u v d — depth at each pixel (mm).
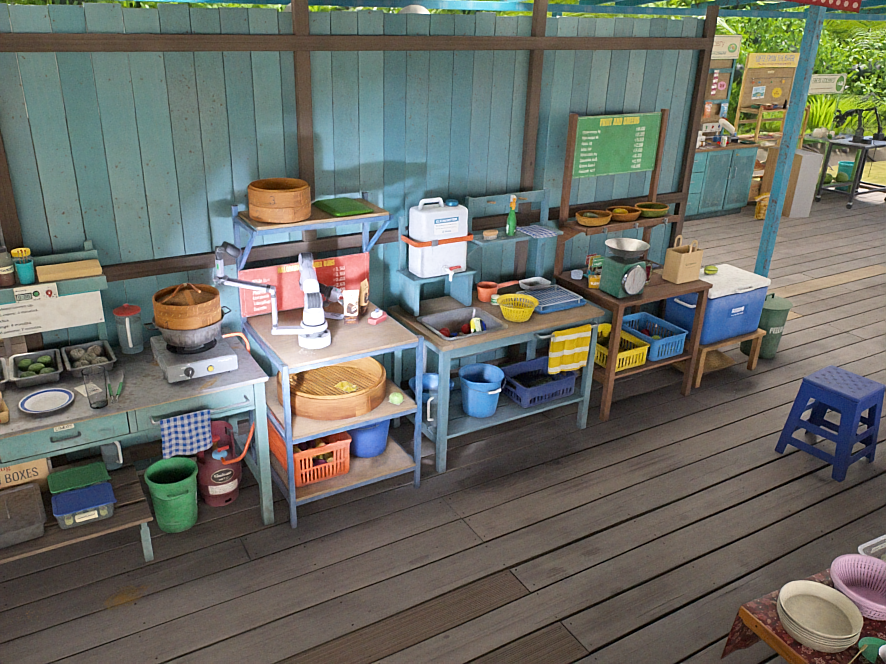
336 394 3638
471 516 3621
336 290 3609
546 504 3723
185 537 3432
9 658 2776
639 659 2839
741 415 4605
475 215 4347
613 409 4642
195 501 3479
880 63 16962
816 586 2475
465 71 3974
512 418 4087
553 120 4383
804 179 9083
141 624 2943
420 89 3880
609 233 4949
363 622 2978
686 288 4438
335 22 3533
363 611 3033
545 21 4061
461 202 4265
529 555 3371
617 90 4544
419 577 3223
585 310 4123
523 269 4625
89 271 3110
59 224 3246
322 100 3638
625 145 4523
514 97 4189
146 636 2886
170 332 3111
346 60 3626
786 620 2363
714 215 9180
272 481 3851
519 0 7339
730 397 4822
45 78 3024
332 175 3806
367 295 3721
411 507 3674
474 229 4323
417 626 2966
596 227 4324
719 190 8980
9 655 2789
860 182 10453
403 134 3925
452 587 3172
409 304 4006
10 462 2816
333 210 3444
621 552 3405
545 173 4496
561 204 4452
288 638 2893
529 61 4144
